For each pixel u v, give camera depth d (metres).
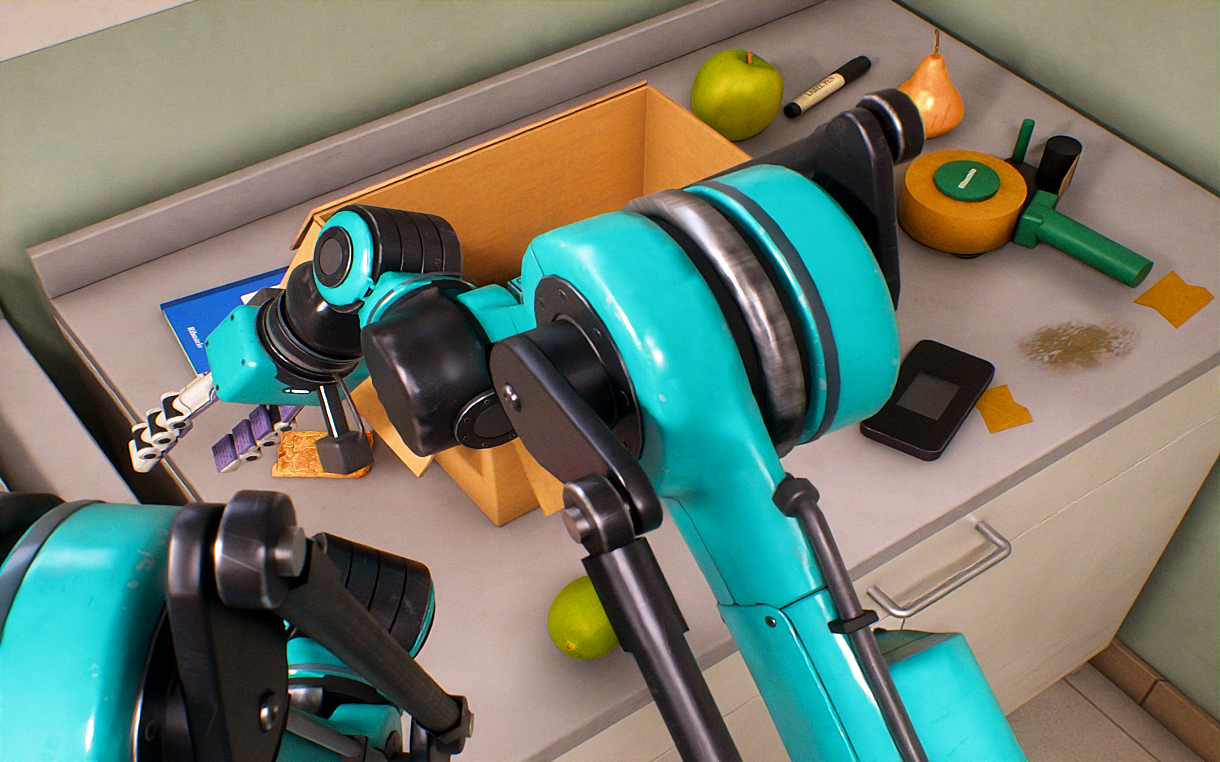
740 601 0.458
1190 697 1.966
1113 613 1.884
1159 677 1.990
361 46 1.385
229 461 1.011
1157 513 1.665
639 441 0.441
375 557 0.692
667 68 1.604
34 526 0.312
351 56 1.387
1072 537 1.528
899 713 0.428
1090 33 1.531
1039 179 1.459
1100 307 1.352
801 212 0.442
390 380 0.752
